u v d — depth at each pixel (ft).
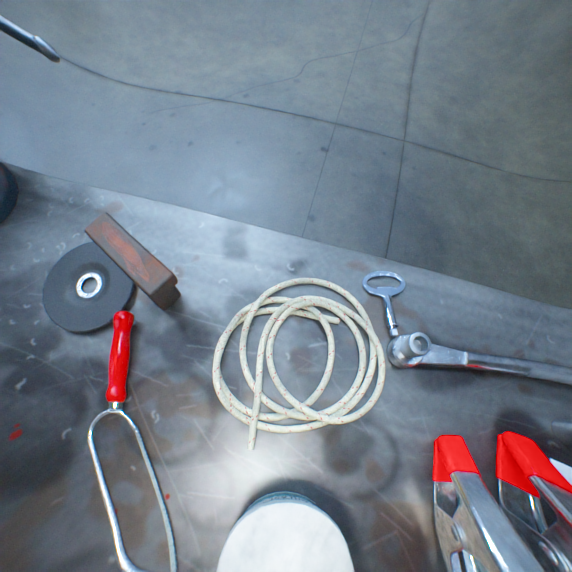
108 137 5.495
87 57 6.217
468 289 1.368
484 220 5.135
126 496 1.020
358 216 5.036
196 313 1.277
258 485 1.056
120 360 1.117
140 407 1.133
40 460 1.056
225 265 1.362
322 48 6.758
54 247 1.361
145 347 1.217
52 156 5.276
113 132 5.545
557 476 0.985
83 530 0.994
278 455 1.096
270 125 5.706
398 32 7.091
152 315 1.266
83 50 6.265
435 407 1.177
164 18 6.841
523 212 5.255
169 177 5.173
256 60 6.484
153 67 6.281
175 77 6.185
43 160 5.231
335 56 6.661
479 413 1.171
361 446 1.118
